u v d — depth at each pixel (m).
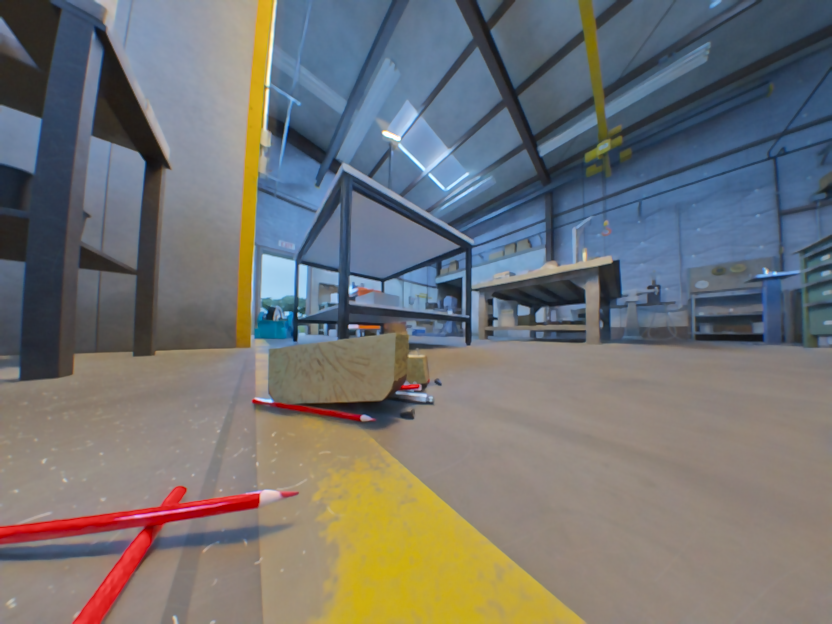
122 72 0.418
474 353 0.875
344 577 0.068
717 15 2.617
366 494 0.105
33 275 0.311
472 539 0.082
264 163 1.104
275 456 0.135
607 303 3.279
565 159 4.998
